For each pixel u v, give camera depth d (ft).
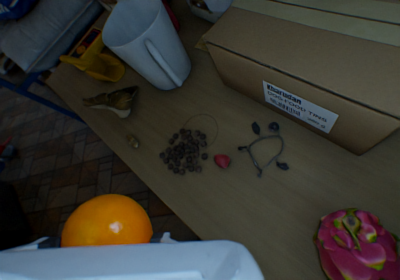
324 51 0.724
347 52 0.691
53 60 2.716
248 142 1.131
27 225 5.524
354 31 0.709
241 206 1.020
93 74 1.747
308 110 0.870
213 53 1.047
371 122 0.666
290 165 1.006
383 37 0.665
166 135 1.360
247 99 1.234
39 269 0.297
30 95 4.593
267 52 0.813
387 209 0.813
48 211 5.434
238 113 1.221
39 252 0.352
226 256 0.330
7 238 5.021
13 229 5.046
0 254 0.347
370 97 0.613
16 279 0.204
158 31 1.087
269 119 1.135
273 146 1.072
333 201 0.886
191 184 1.164
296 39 0.786
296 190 0.955
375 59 0.649
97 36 2.005
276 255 0.890
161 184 1.236
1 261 0.322
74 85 2.020
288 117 1.076
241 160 1.108
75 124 6.422
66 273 0.286
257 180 1.038
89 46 1.978
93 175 5.319
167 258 0.329
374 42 0.671
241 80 1.093
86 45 2.023
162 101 1.490
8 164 6.949
